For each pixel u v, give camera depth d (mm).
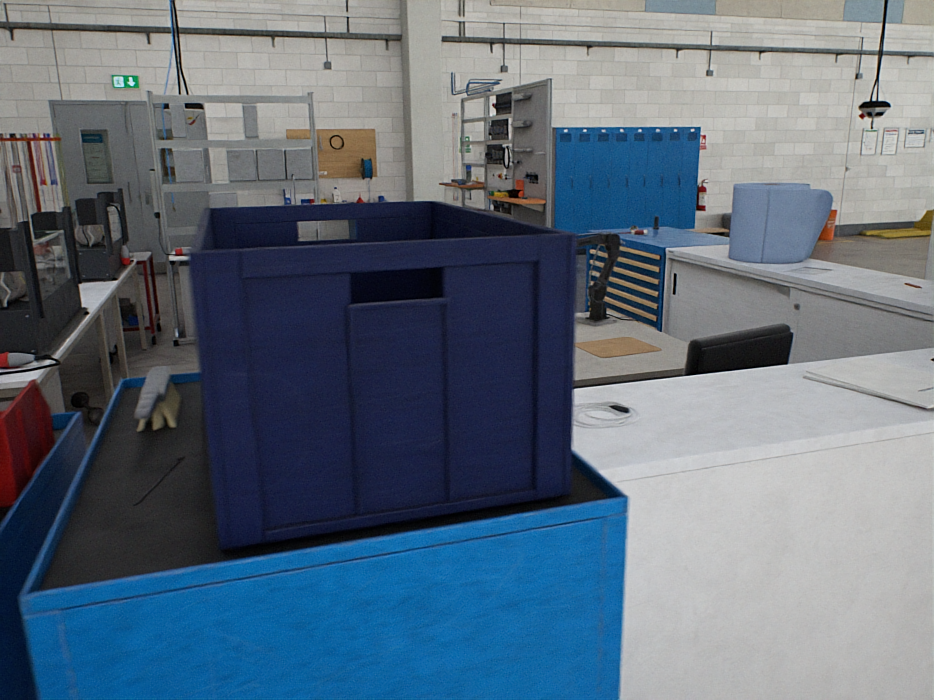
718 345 2242
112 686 738
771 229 3699
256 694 788
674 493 1445
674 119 11740
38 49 8996
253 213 1269
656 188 11378
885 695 1781
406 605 817
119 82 9294
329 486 808
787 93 12238
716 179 12224
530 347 841
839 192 13021
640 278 4684
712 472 1461
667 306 4445
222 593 749
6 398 2903
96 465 1021
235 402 747
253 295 736
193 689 765
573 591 881
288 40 9800
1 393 2810
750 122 12161
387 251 757
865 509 1612
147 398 1065
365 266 754
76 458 1226
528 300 826
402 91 10392
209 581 742
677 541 1476
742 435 1535
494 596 849
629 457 1433
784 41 11994
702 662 1575
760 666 1630
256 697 789
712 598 1540
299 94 9999
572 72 11060
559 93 11077
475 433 846
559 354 845
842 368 1936
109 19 9142
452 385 823
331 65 10033
